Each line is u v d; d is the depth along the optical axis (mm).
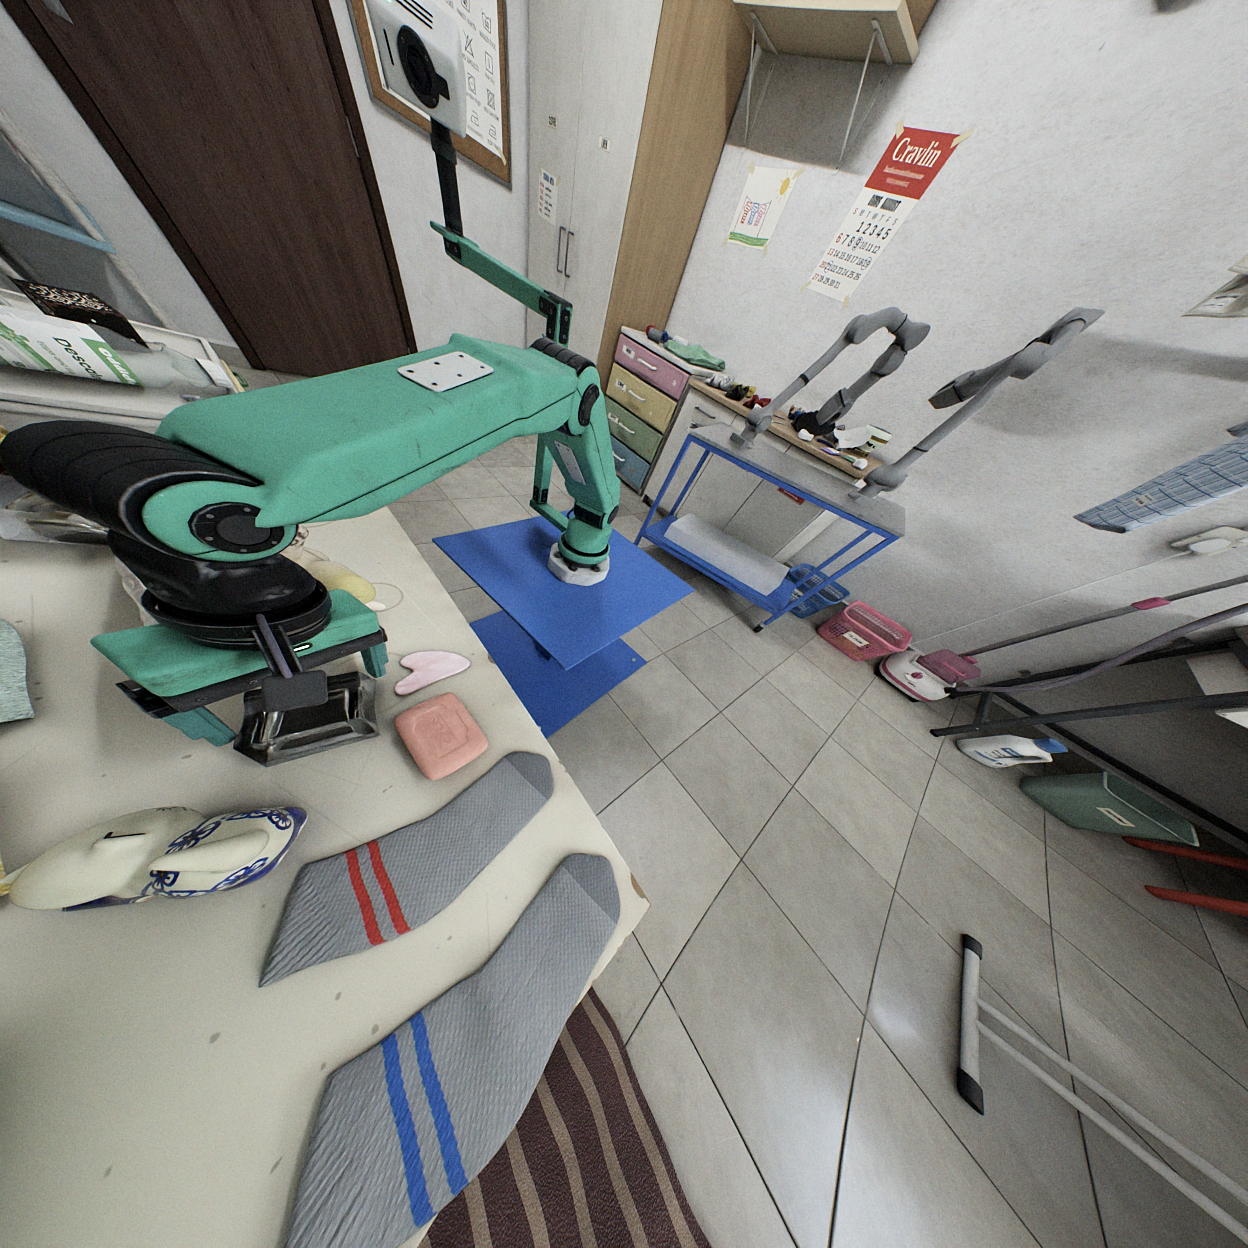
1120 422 1281
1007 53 1263
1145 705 1173
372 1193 196
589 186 1817
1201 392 1191
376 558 465
